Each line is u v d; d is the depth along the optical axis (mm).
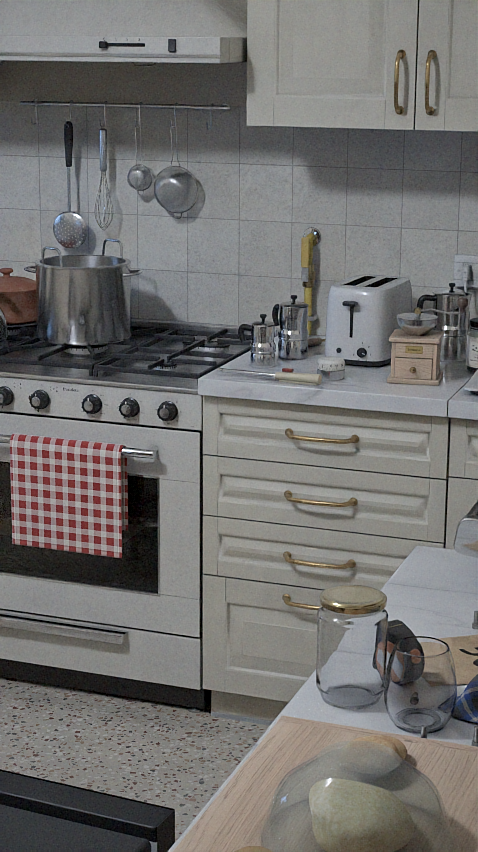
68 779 3619
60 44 3738
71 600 3946
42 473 3811
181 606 3839
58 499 3813
